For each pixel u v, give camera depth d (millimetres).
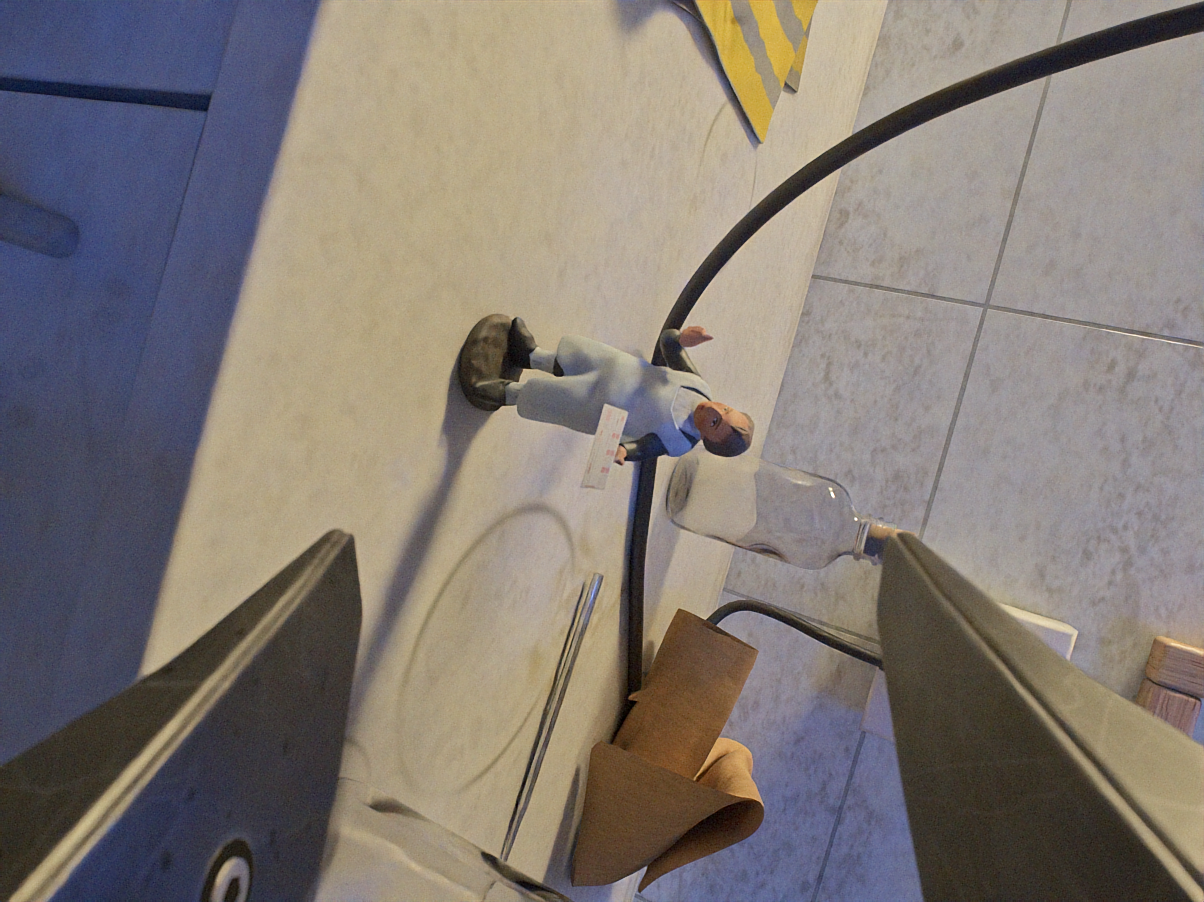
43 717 159
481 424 205
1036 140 444
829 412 476
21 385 172
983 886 69
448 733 231
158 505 134
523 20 178
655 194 261
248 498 143
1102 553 413
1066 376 428
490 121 177
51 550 163
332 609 86
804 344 486
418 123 157
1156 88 423
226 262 133
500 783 272
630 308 267
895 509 456
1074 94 439
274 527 151
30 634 163
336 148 141
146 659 133
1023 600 426
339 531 92
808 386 482
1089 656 411
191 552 135
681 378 179
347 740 188
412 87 153
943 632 76
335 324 151
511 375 204
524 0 176
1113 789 53
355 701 187
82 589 140
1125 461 413
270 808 72
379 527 179
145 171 163
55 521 163
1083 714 60
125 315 161
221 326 132
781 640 474
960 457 445
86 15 177
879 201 476
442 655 217
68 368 166
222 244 134
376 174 151
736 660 345
